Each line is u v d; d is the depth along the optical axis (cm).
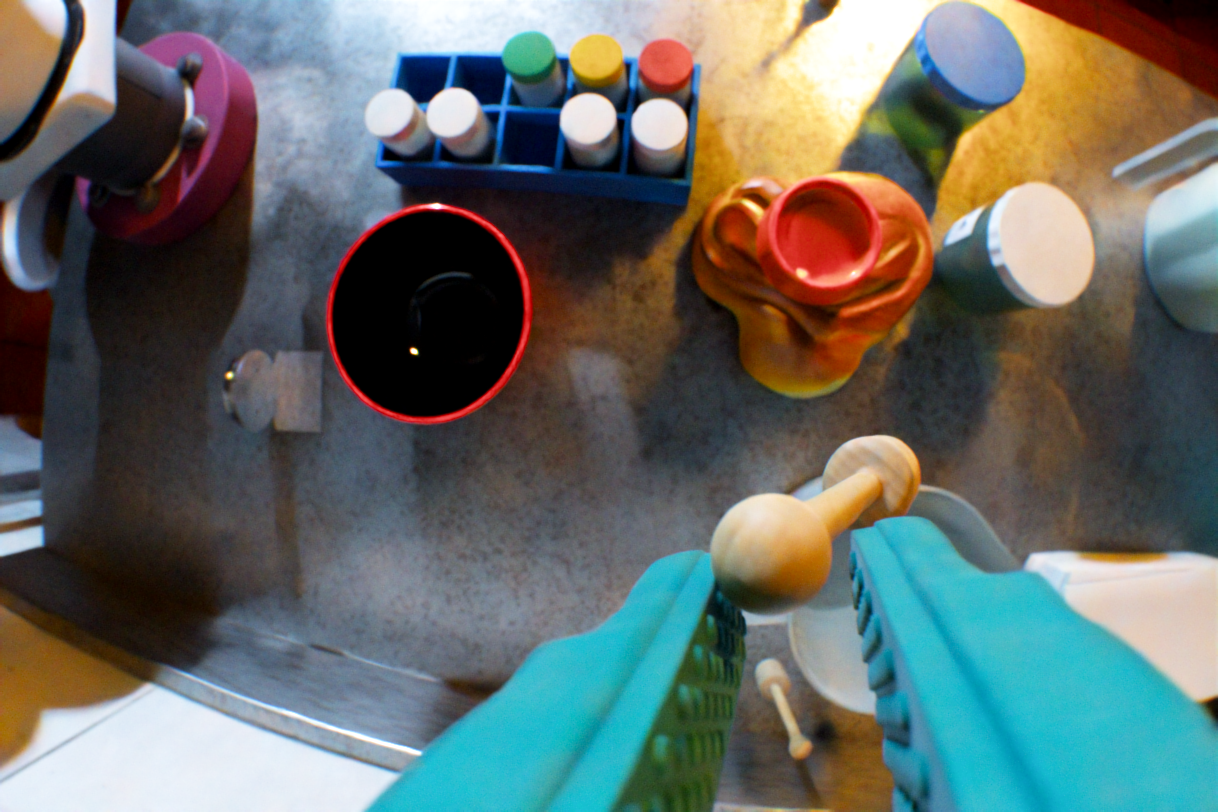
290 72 44.3
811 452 42.6
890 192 37.4
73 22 26.2
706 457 43.1
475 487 44.3
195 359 45.7
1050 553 41.2
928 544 6.5
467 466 44.3
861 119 41.4
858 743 42.2
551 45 34.4
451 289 42.8
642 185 39.3
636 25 42.3
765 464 42.8
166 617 43.2
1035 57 40.0
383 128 35.4
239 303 45.2
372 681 42.6
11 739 24.2
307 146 44.4
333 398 44.9
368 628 45.3
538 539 44.1
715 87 42.1
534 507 44.1
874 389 42.1
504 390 43.9
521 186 42.2
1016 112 40.4
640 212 42.9
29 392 145.8
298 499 45.3
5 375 146.7
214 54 40.0
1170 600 34.4
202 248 45.3
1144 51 119.4
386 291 40.6
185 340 45.7
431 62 39.9
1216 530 39.9
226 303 45.3
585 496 43.8
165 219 40.8
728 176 42.3
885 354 42.0
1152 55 119.1
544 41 34.4
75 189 46.3
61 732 27.2
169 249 45.6
